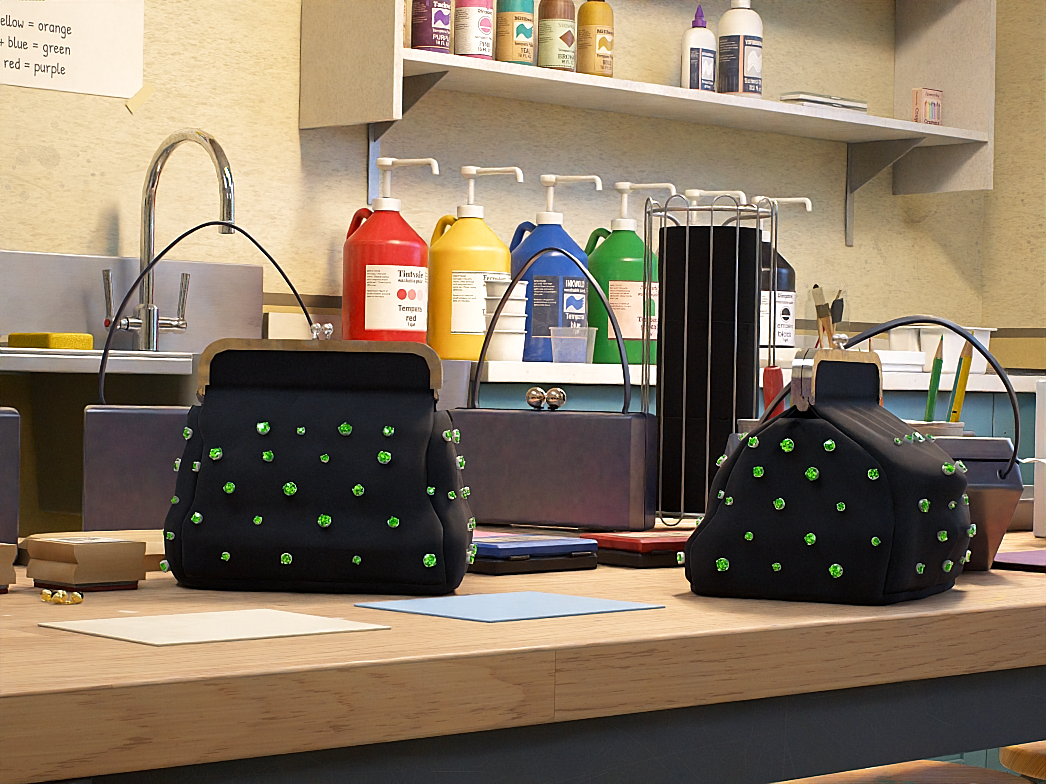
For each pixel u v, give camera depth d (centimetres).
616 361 423.3
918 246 515.7
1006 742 138.5
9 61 360.4
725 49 452.4
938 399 427.8
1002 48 528.3
